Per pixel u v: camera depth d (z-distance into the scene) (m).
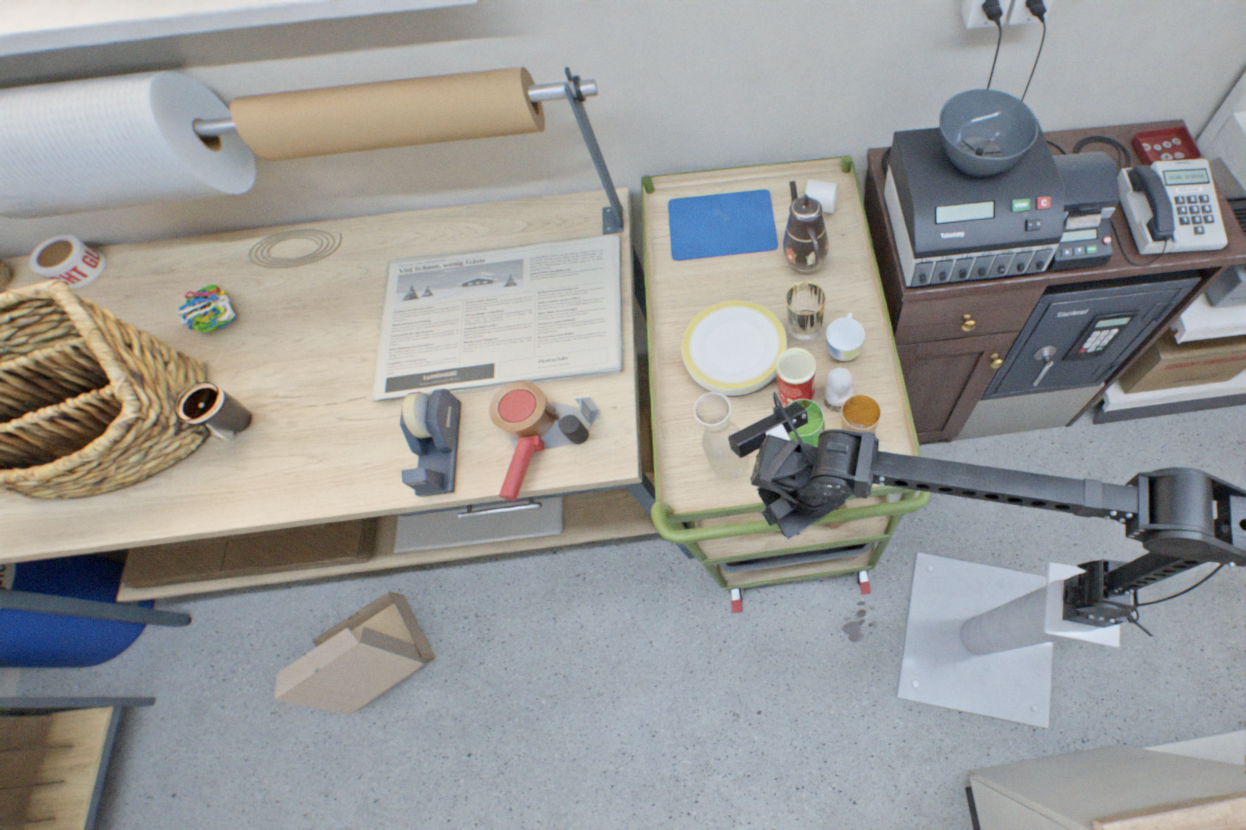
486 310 1.178
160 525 1.028
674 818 1.619
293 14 0.871
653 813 1.623
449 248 1.255
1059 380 1.703
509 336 1.156
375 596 1.836
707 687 1.745
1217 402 2.046
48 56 0.930
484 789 1.641
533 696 1.732
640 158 1.279
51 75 0.956
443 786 1.643
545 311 1.177
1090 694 1.742
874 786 1.651
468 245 1.258
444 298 1.188
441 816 1.616
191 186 0.971
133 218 1.226
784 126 1.256
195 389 1.039
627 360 1.156
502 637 1.793
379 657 1.569
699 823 1.615
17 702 1.399
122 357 0.964
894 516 1.235
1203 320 1.558
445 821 1.611
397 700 1.725
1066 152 1.312
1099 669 1.768
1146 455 2.026
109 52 0.940
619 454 1.083
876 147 1.339
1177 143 1.318
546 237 1.267
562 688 1.741
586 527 1.692
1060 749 1.687
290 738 1.684
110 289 1.214
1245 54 1.243
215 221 1.264
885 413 1.094
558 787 1.645
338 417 1.107
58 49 0.923
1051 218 1.072
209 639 1.783
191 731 1.688
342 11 0.878
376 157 1.185
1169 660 1.778
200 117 0.972
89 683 1.732
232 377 1.138
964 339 1.374
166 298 1.206
